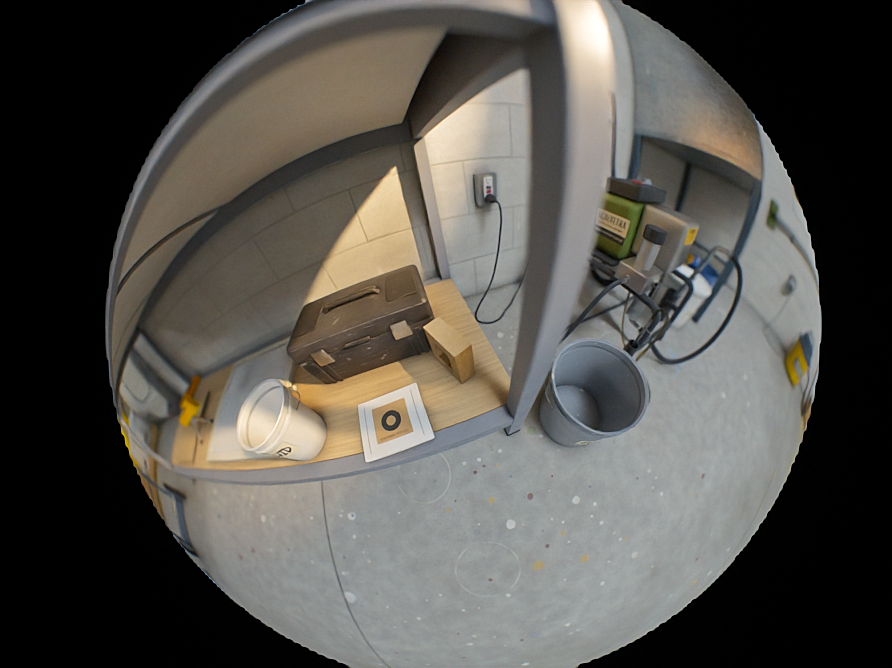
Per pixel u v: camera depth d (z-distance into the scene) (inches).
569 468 16.81
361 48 2.12
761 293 18.30
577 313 32.31
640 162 27.34
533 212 5.06
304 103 4.05
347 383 19.86
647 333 17.17
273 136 5.34
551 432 18.27
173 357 16.51
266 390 13.26
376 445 14.57
